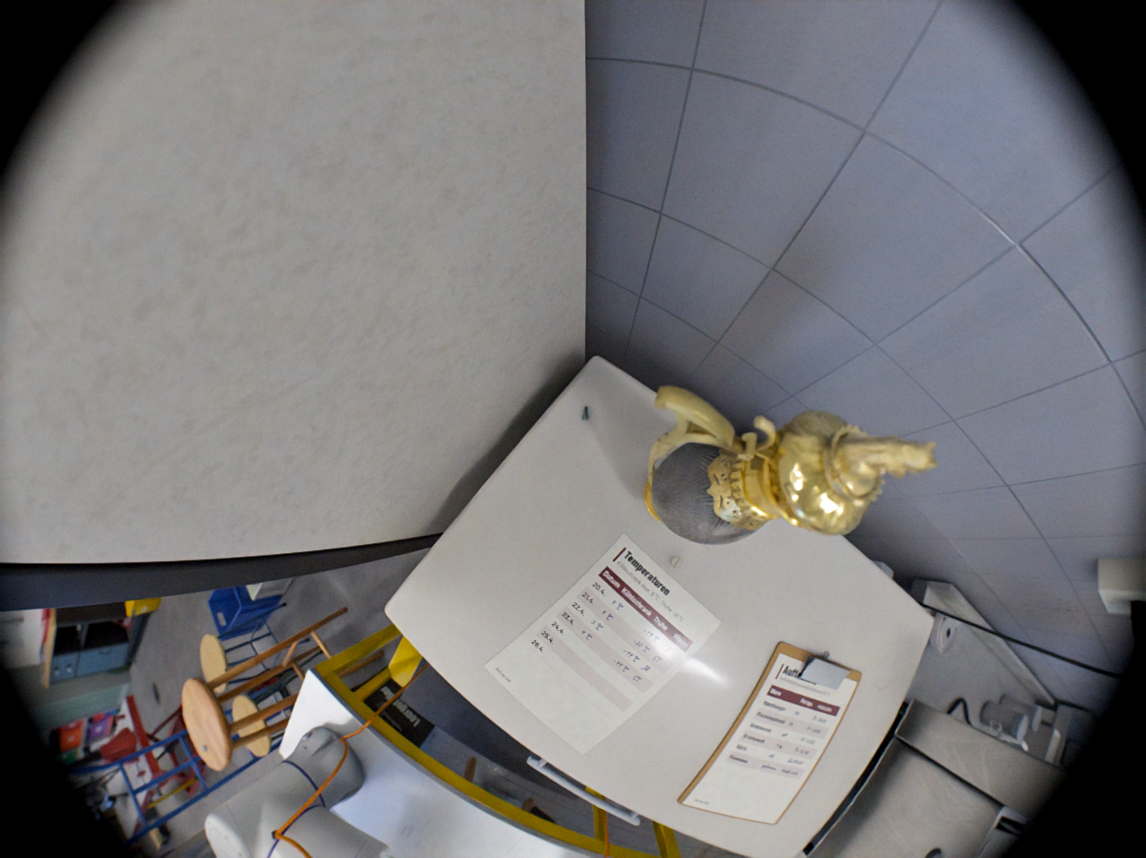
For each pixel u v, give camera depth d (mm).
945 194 68
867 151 90
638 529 346
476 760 738
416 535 433
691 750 223
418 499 371
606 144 223
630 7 93
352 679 877
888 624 240
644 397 412
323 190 88
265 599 920
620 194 272
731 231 225
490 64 95
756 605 292
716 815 169
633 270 369
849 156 102
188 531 94
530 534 353
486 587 329
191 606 937
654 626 297
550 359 473
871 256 141
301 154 68
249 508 137
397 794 263
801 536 318
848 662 233
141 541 63
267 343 108
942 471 188
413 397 249
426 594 327
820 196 140
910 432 206
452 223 166
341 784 226
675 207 244
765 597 294
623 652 288
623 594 316
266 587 897
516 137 149
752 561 315
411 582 333
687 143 177
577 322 467
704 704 249
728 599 301
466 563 342
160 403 64
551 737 247
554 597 321
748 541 326
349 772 254
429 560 344
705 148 172
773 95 103
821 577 291
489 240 205
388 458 265
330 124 68
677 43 105
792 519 115
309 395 150
